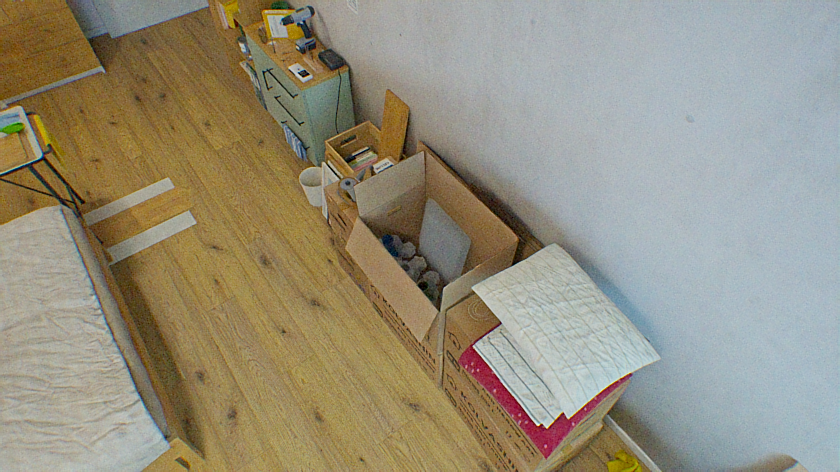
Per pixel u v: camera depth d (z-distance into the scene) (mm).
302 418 2577
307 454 2474
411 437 2517
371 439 2513
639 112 1524
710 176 1433
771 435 1711
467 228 2362
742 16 1173
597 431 2159
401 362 2751
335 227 2792
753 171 1326
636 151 1602
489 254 2303
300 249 3204
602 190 1806
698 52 1295
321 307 2956
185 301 2987
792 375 1529
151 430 1992
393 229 2593
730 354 1687
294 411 2598
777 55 1153
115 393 2024
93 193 3500
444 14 2062
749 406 1729
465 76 2146
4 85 3939
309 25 3238
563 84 1718
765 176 1307
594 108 1658
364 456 2466
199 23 4761
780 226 1338
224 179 3569
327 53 3027
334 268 3117
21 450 1843
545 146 1942
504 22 1806
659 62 1395
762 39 1162
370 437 2519
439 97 2390
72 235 2604
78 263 2474
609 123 1637
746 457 1860
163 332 2869
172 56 4451
